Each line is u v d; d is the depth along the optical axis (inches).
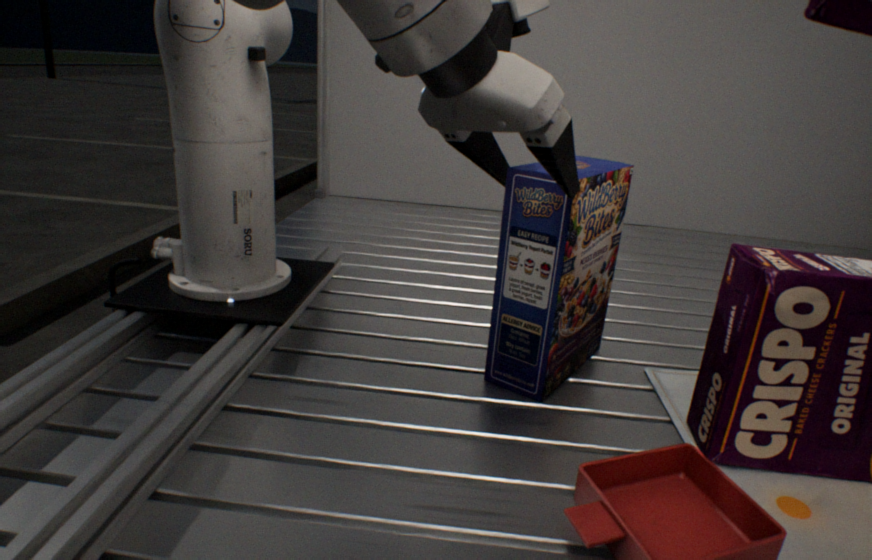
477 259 34.47
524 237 18.58
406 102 44.45
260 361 20.91
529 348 19.57
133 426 14.98
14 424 15.67
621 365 23.02
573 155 15.84
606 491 15.57
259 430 17.24
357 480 15.52
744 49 40.98
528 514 14.79
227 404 18.43
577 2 40.90
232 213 21.85
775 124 42.62
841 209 44.38
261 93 21.21
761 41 40.68
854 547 14.16
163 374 19.72
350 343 23.03
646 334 26.07
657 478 16.09
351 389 20.22
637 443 18.08
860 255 43.25
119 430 16.64
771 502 15.65
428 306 27.18
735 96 42.19
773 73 41.36
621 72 42.33
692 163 44.21
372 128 45.38
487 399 19.94
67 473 14.75
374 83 44.14
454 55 13.46
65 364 17.56
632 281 33.08
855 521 15.08
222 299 22.34
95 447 15.83
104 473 13.39
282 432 17.24
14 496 13.79
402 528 14.25
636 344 24.99
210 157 20.91
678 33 41.02
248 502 14.43
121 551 12.61
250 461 15.88
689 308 29.58
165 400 16.23
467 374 21.42
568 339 20.43
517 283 19.18
